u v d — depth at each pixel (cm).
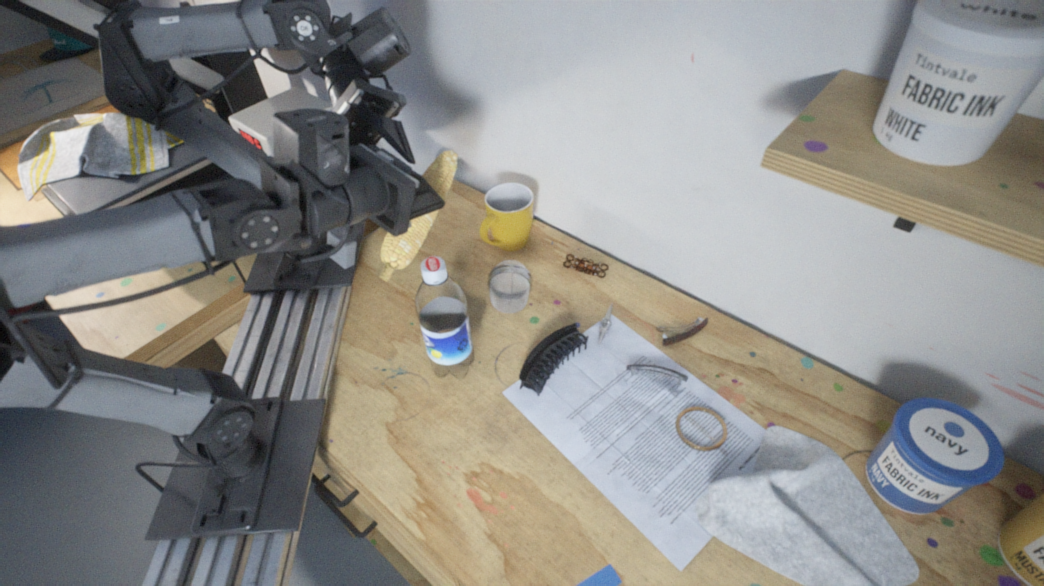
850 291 77.5
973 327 69.2
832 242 75.1
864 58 60.3
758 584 65.2
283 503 69.9
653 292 97.6
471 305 97.6
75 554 161.1
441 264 72.9
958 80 43.8
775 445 76.6
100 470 179.0
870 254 72.5
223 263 54.7
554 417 81.5
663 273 99.9
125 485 175.0
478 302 98.0
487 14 92.2
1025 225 43.4
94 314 111.9
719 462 75.5
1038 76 42.9
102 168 124.0
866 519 69.3
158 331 107.9
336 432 81.8
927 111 46.6
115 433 188.1
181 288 115.8
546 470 76.1
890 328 76.7
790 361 86.3
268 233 54.5
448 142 120.5
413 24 105.8
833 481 72.8
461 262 105.3
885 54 58.9
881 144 51.8
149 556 159.7
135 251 48.0
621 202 96.7
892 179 48.2
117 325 109.6
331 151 55.3
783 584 65.1
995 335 68.0
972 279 66.0
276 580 64.5
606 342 90.4
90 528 166.2
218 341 94.9
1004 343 67.8
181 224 49.4
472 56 100.3
